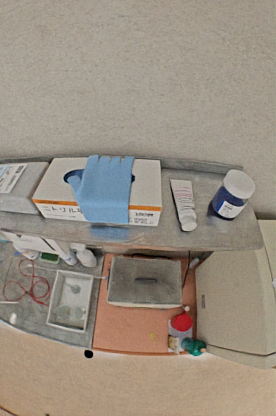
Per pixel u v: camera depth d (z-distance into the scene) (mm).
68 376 1033
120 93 294
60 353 1179
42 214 343
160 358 1185
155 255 968
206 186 392
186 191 364
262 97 248
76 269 917
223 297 526
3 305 741
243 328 358
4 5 102
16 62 221
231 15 134
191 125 337
